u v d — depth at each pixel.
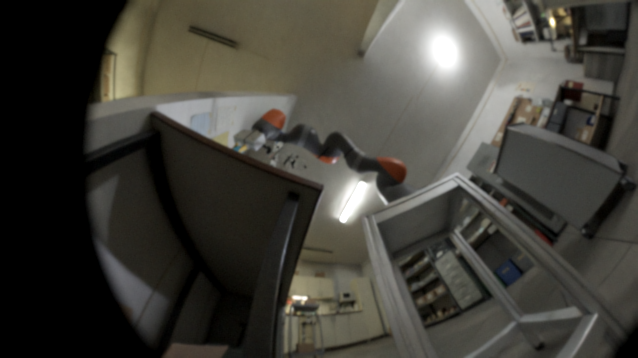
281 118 0.578
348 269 4.057
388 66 1.946
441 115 2.661
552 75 1.310
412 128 2.593
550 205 0.515
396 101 2.261
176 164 0.179
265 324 0.086
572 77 0.963
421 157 2.980
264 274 0.153
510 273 0.971
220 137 0.507
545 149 0.529
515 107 1.985
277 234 0.239
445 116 2.702
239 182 0.306
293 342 1.138
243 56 1.135
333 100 1.944
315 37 1.419
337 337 1.637
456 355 0.297
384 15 0.721
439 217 0.530
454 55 2.128
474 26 1.894
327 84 1.805
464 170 2.707
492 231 1.377
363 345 1.511
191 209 0.248
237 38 0.962
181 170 0.195
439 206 0.488
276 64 1.403
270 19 1.042
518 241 0.209
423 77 2.191
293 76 1.578
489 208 0.293
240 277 0.503
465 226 2.026
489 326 0.415
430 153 3.013
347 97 1.992
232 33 0.885
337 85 1.860
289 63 1.470
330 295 2.707
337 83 1.846
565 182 0.419
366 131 2.344
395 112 2.347
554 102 1.050
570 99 0.973
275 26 1.127
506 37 1.755
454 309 1.305
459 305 1.256
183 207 0.227
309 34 1.368
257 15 0.926
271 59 1.340
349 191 2.788
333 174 2.504
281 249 0.217
